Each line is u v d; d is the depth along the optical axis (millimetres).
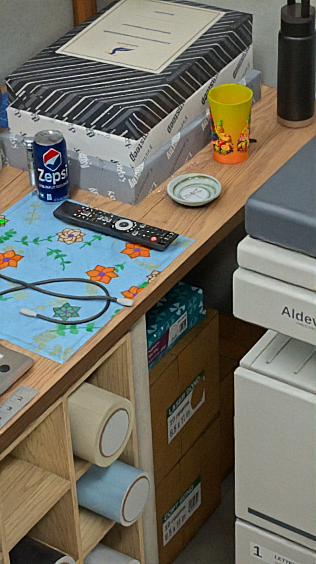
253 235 1954
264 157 2415
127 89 2276
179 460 2695
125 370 2181
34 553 2098
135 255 2171
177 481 2713
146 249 2184
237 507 2251
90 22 2506
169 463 2649
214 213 2267
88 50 2404
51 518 2206
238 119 2341
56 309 2059
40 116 2338
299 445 2084
